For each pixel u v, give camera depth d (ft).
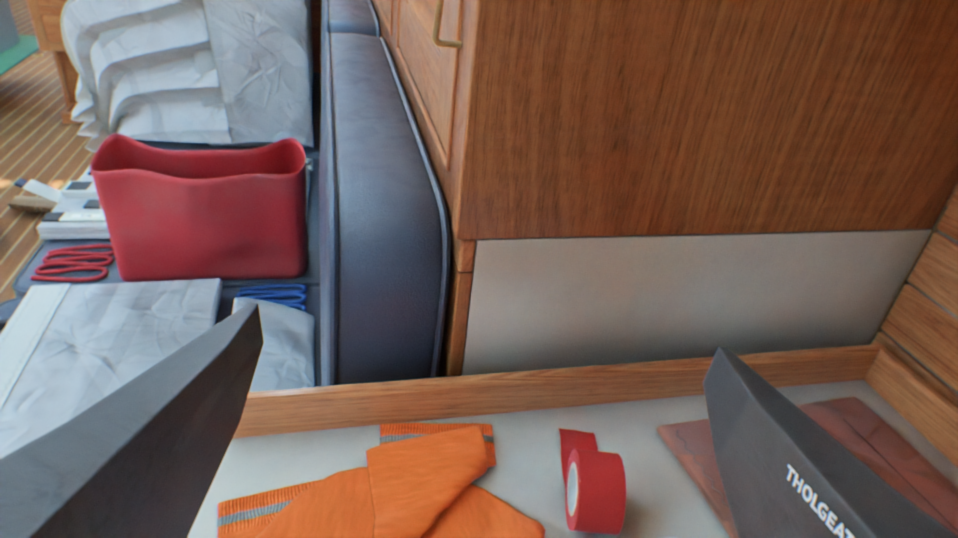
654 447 1.533
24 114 9.176
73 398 2.503
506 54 1.201
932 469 1.530
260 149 3.372
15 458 0.243
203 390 0.312
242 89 4.888
